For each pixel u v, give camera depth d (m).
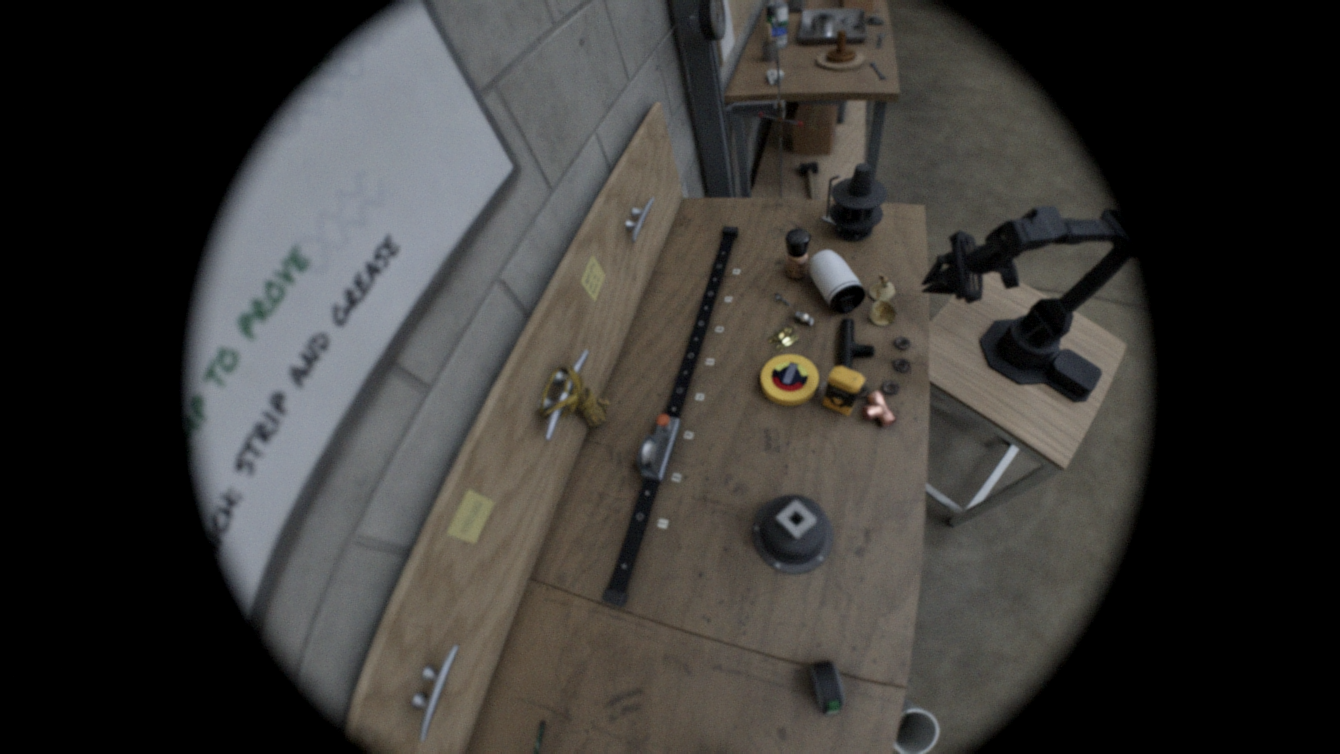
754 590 0.740
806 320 0.981
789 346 0.977
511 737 0.688
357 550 0.507
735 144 1.852
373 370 0.487
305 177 0.368
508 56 0.604
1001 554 1.392
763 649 0.689
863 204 0.982
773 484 0.828
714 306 1.084
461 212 0.572
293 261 0.377
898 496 0.765
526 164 0.700
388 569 0.557
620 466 0.917
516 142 0.667
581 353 0.899
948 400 1.025
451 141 0.529
